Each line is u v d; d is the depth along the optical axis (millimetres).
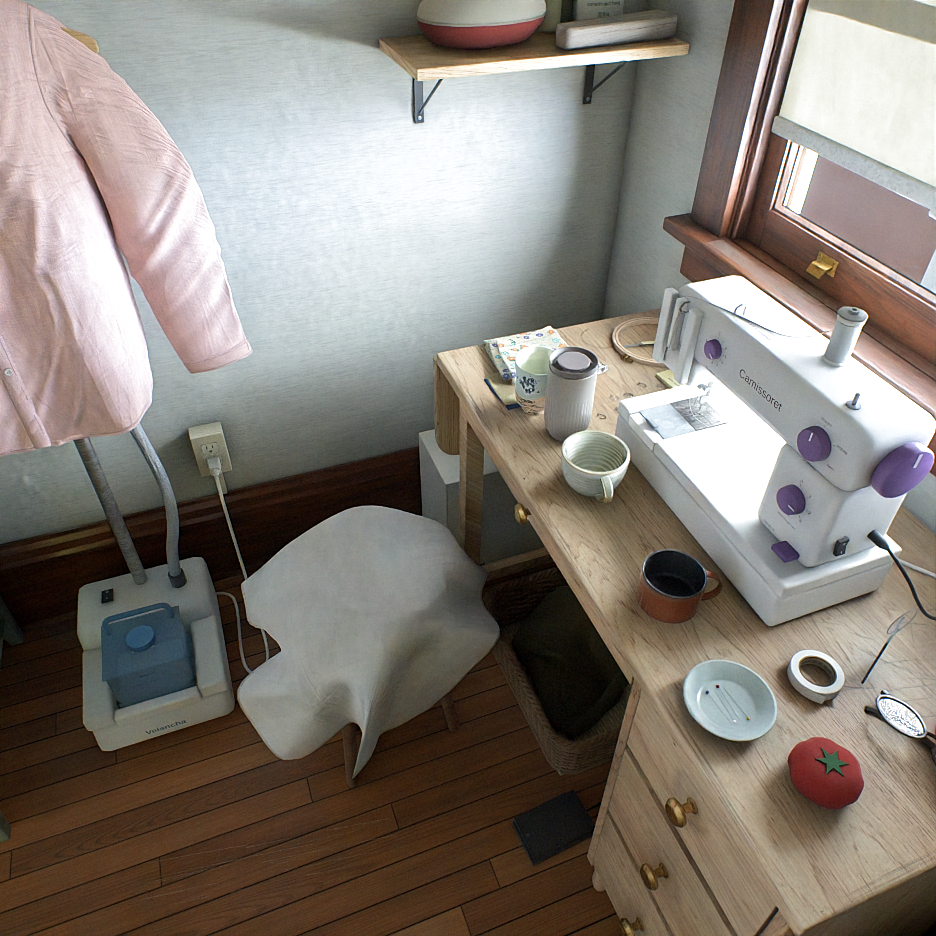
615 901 1279
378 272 1630
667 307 1043
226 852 1477
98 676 1585
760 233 1372
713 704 874
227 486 1841
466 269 1704
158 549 1860
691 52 1388
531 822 1490
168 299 1193
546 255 1757
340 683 1307
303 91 1355
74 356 1136
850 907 721
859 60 1078
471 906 1408
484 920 1390
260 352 1648
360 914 1396
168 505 1627
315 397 1772
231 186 1412
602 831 1259
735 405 1171
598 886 1407
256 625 1395
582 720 1660
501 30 1228
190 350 1262
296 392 1745
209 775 1592
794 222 1296
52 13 1161
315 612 1311
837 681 885
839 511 852
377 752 1633
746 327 951
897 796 800
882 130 1069
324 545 1443
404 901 1413
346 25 1315
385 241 1591
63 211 1027
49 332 1111
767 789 804
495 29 1223
